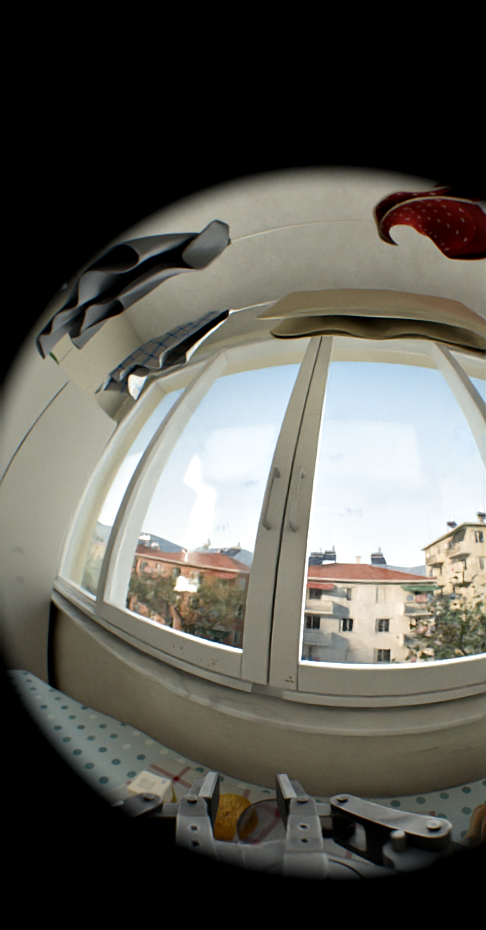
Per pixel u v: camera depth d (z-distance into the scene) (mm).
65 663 245
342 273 541
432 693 248
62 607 278
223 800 91
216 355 744
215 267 436
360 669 278
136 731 159
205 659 289
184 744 213
